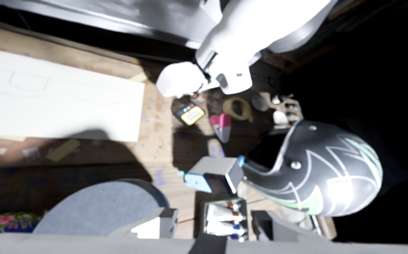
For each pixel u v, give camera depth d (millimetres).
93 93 291
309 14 224
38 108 244
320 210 260
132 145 299
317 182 237
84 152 258
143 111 330
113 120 294
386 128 3082
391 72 2986
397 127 3074
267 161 498
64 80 273
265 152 456
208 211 326
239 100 481
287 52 1963
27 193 219
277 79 2226
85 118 272
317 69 2222
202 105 429
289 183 261
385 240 2142
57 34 953
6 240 55
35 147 231
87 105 280
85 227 156
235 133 462
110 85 311
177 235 300
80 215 161
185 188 336
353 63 2110
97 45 1058
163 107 357
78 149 256
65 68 280
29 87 246
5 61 241
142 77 353
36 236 58
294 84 2465
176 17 521
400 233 2295
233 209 357
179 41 533
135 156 296
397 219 2747
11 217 167
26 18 896
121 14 416
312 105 2577
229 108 447
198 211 335
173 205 313
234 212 339
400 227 2471
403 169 2709
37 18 924
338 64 2226
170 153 342
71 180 246
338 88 3026
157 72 377
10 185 213
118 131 293
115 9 411
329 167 230
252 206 414
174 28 501
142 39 1258
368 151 243
